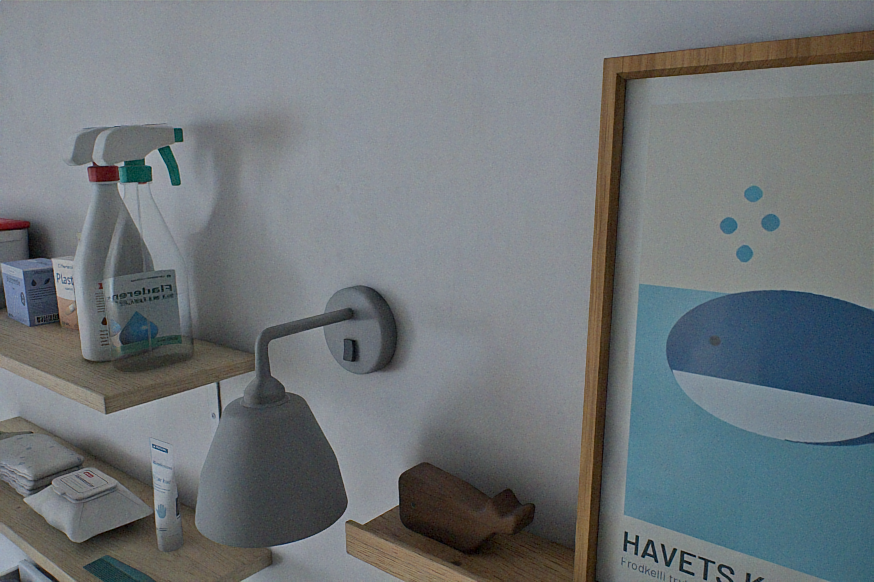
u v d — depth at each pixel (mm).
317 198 779
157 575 897
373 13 686
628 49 534
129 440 1159
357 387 786
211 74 864
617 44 538
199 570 905
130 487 1133
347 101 727
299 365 846
